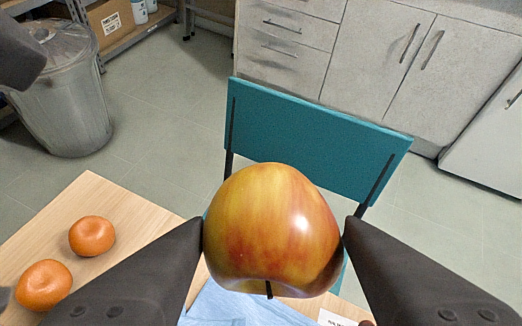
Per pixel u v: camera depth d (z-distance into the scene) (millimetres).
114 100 1789
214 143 1634
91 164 1483
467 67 1254
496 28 1127
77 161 1488
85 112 1351
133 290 104
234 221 141
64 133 1360
